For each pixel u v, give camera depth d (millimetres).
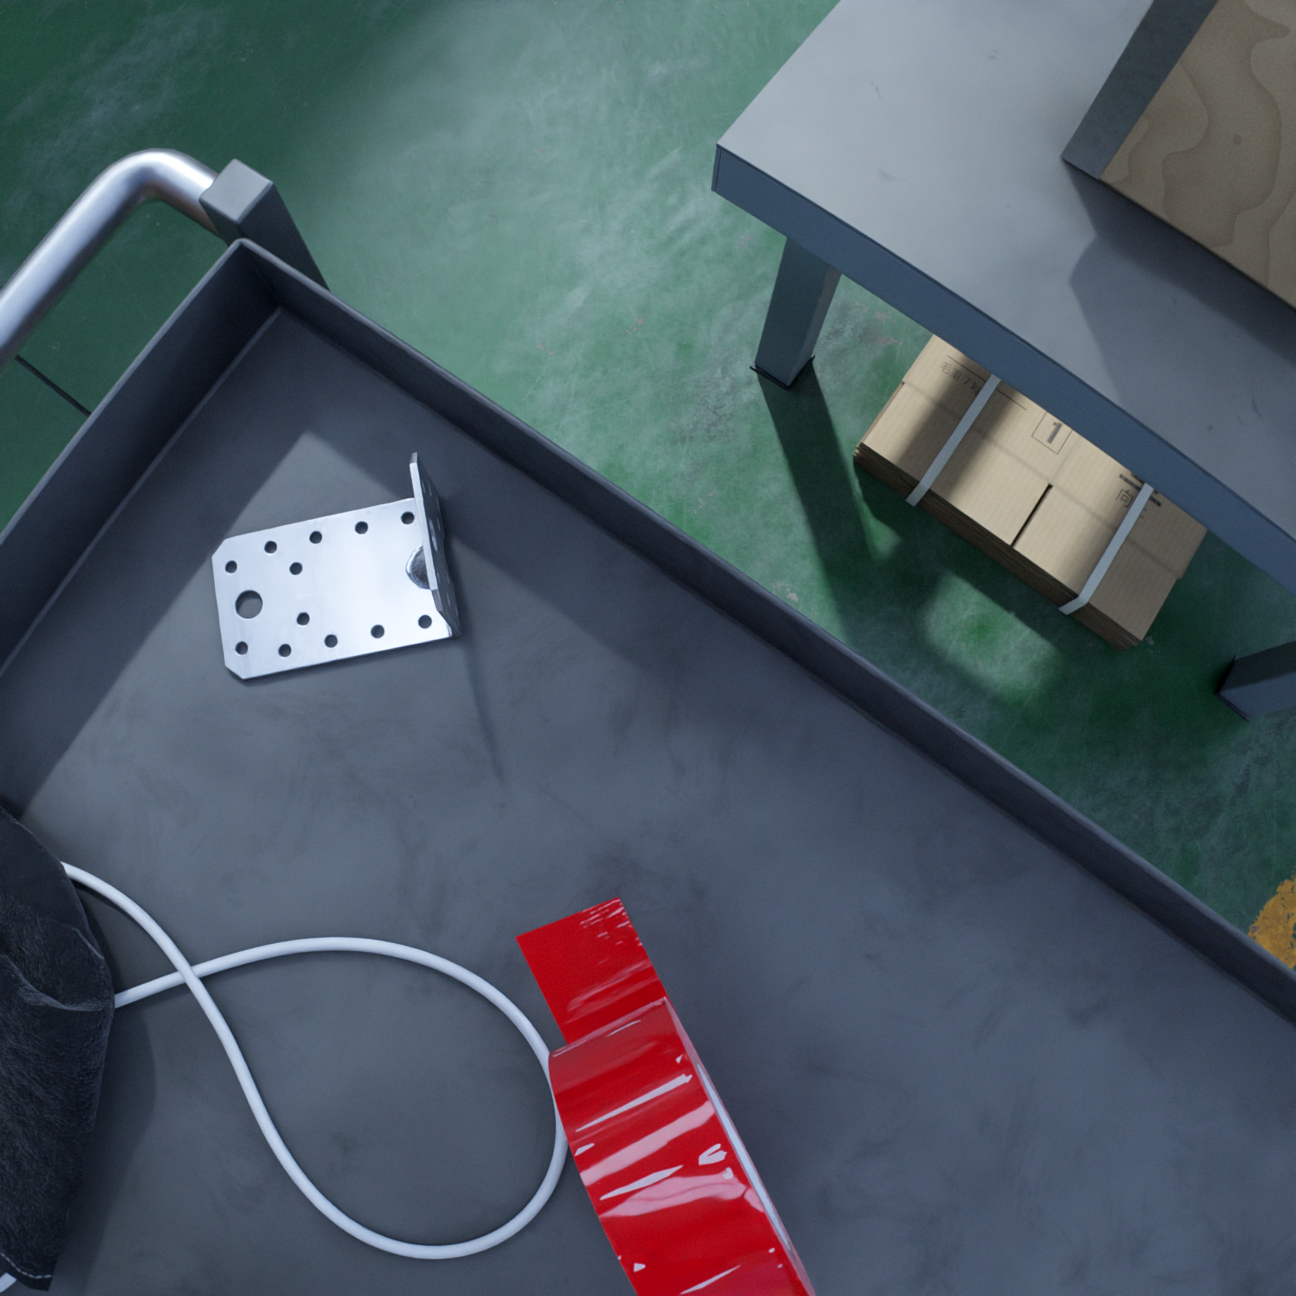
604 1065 298
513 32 1350
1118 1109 369
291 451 414
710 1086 344
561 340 1269
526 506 409
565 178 1308
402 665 399
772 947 381
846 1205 364
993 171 649
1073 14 673
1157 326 630
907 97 659
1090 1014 375
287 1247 362
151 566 406
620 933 382
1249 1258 357
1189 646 1203
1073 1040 374
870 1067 373
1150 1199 363
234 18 1362
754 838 388
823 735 394
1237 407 621
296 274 372
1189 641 1204
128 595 404
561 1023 376
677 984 379
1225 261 636
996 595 1214
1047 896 383
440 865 386
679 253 1289
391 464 412
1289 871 1156
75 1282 358
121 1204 364
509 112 1327
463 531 408
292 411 416
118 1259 360
